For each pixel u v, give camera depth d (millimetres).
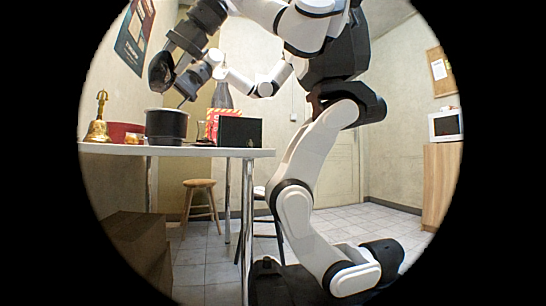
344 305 483
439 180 1170
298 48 365
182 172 1633
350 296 528
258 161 1882
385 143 2144
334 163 2196
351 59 553
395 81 2013
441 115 1211
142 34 1010
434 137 1270
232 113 1276
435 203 1172
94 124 387
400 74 1942
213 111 1255
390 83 2084
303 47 362
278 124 1998
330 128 531
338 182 2190
